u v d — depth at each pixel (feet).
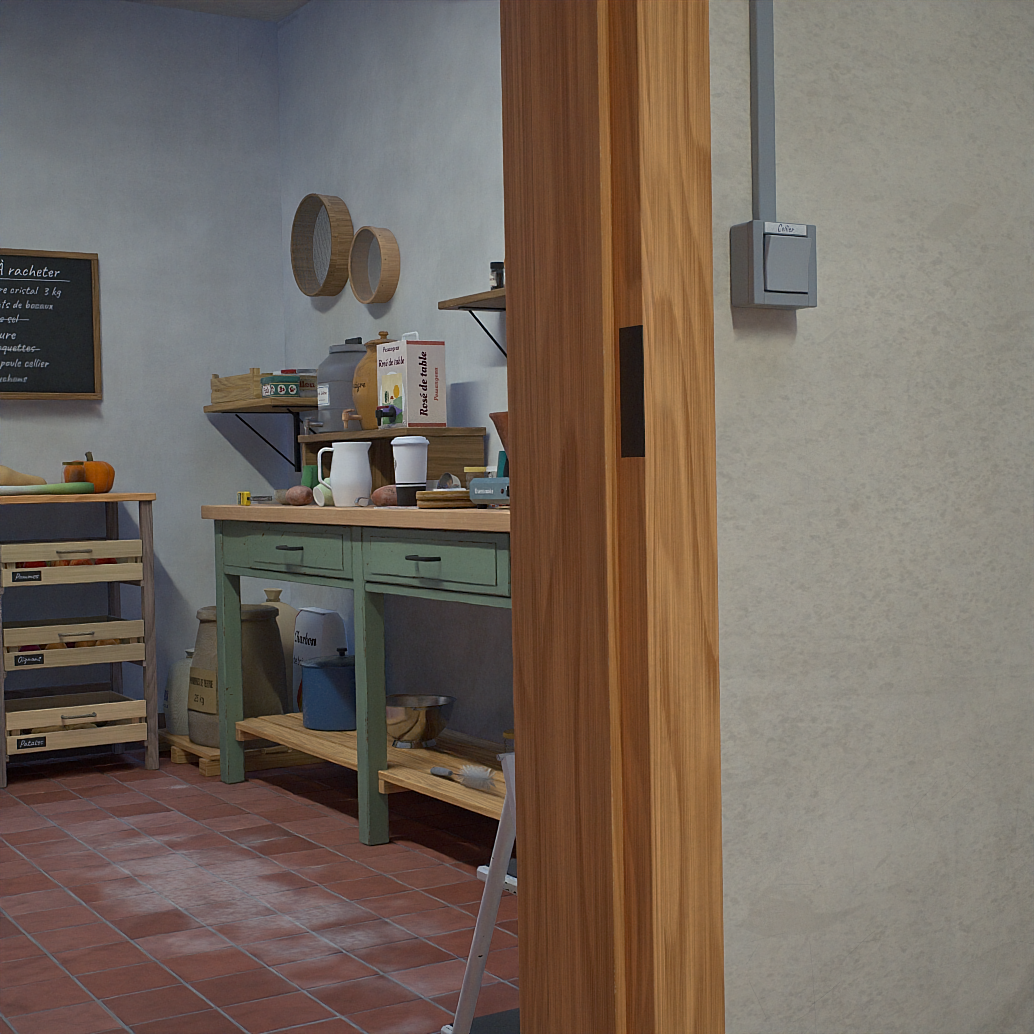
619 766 4.441
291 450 18.847
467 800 11.884
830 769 4.726
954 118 4.962
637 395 4.322
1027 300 5.150
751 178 4.536
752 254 4.409
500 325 14.609
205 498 18.428
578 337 4.569
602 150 4.382
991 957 5.103
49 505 17.482
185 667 17.625
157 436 18.116
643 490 4.319
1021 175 5.126
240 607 15.938
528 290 4.794
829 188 4.693
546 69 4.670
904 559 4.875
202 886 11.937
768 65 4.516
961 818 5.022
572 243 4.580
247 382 17.344
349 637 17.622
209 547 18.462
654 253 4.311
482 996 9.309
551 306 4.687
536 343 4.764
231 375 18.575
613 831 4.433
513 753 5.923
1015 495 5.132
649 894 4.354
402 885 11.852
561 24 4.594
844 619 4.748
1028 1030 5.200
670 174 4.335
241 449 18.653
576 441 4.595
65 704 17.455
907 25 4.851
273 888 11.838
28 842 13.517
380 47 16.520
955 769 5.005
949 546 4.977
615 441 4.419
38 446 17.410
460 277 15.222
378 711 13.142
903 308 4.858
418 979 9.648
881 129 4.799
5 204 17.189
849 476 4.750
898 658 4.867
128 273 17.913
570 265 4.593
